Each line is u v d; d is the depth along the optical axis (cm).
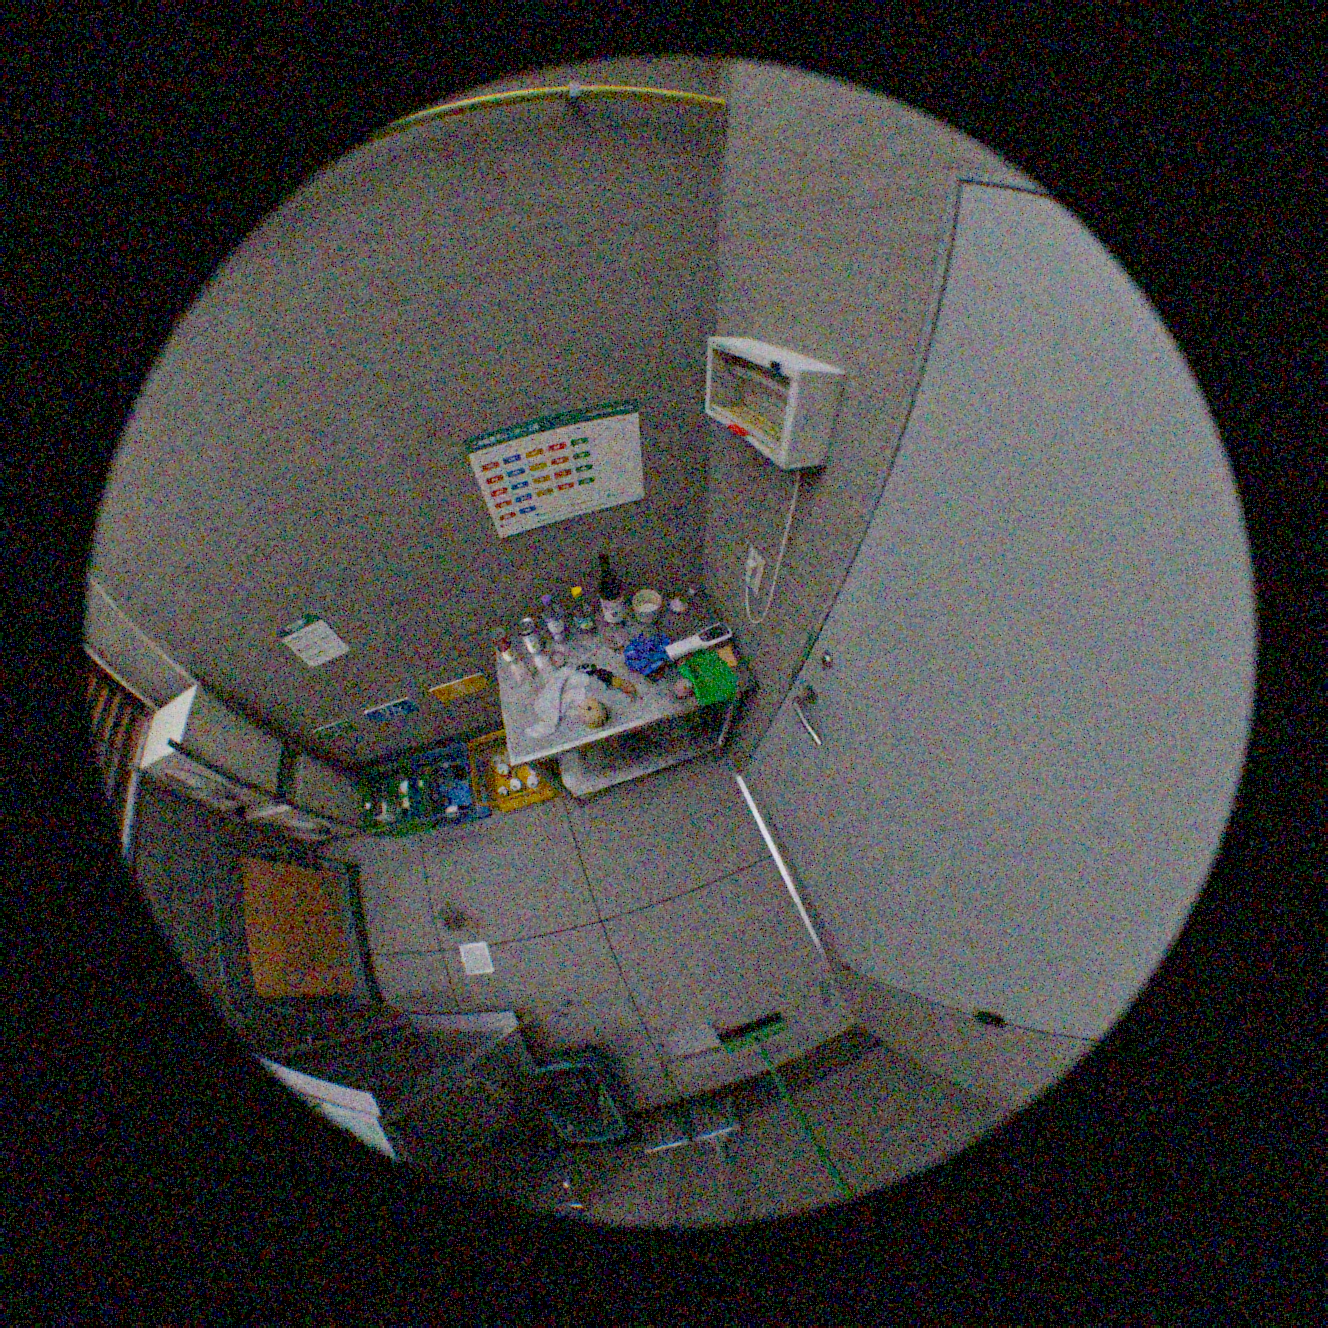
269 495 48.3
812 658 80.3
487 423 65.9
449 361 51.6
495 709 150.5
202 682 58.7
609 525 101.8
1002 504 28.4
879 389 37.7
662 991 109.9
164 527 29.8
